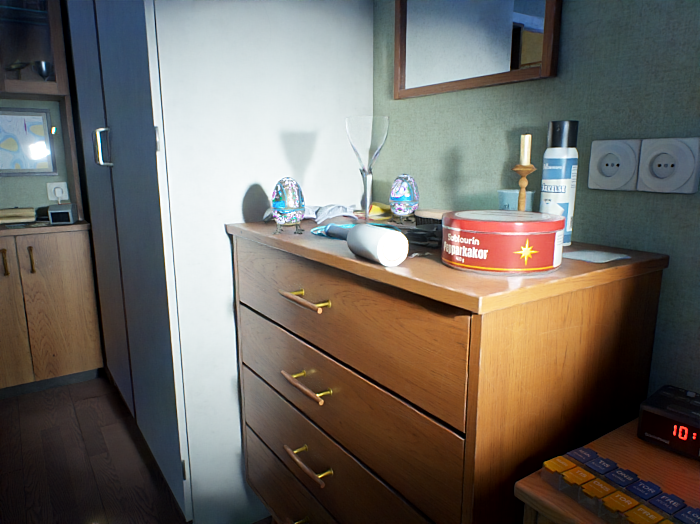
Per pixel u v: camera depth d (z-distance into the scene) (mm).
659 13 802
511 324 630
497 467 666
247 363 1261
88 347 2304
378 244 729
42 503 1538
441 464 692
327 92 1347
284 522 1184
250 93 1233
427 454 714
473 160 1153
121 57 1318
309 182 1363
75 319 2255
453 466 672
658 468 660
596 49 892
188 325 1246
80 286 2243
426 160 1281
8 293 2099
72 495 1574
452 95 1183
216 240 1249
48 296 2181
